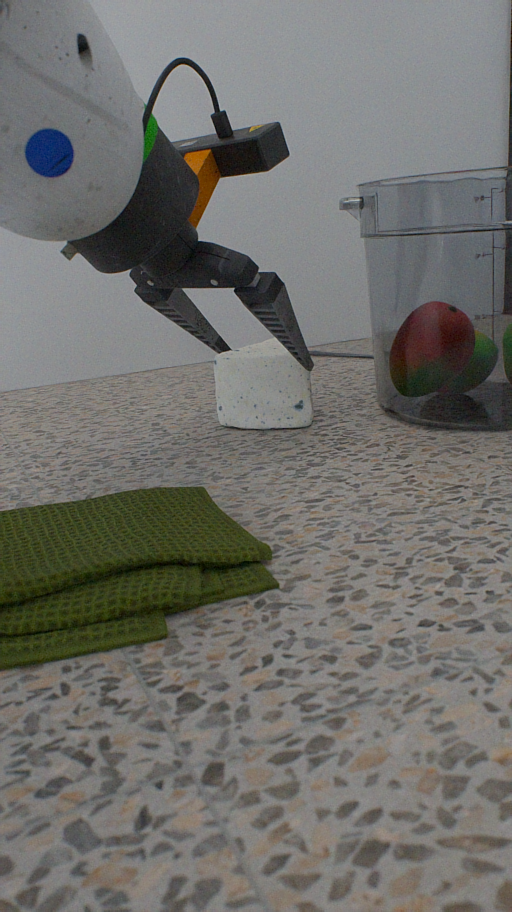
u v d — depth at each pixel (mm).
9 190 336
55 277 926
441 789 241
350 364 940
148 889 213
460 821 228
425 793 240
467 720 273
